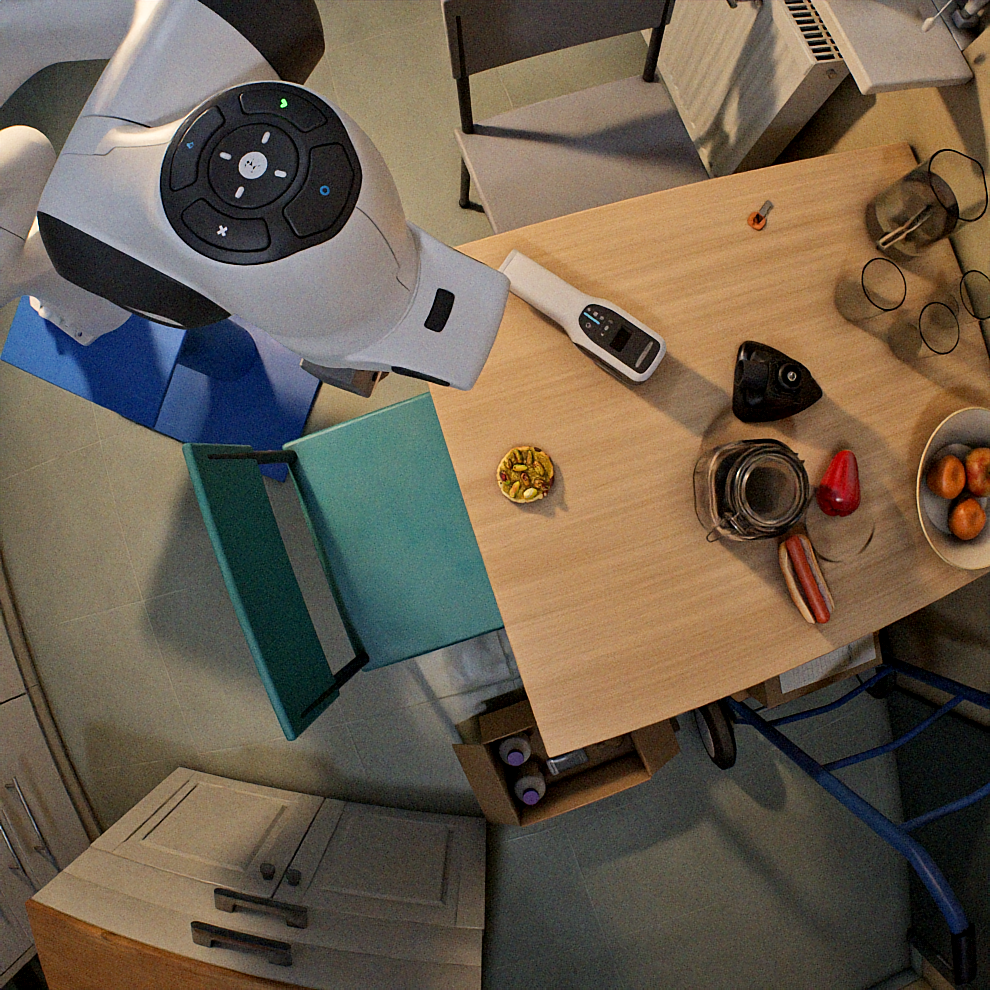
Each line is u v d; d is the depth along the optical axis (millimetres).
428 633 1199
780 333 955
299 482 1213
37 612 1625
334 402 1679
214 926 911
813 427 947
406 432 1222
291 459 1192
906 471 945
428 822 1551
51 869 1225
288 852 1291
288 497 1661
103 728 1606
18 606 1624
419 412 1225
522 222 1251
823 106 1206
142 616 1632
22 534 1639
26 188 695
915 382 955
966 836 1261
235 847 1261
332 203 244
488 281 387
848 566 934
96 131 267
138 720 1611
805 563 896
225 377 1606
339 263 260
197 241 234
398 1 1761
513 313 950
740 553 933
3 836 1088
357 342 355
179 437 1653
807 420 947
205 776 1582
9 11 288
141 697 1616
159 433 1666
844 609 929
